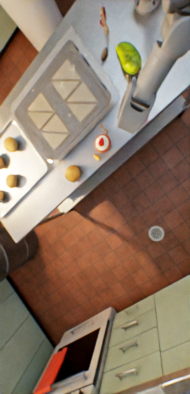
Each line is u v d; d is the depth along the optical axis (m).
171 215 1.620
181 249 1.645
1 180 0.989
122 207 1.733
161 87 0.707
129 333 1.448
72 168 0.817
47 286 2.146
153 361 1.092
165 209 1.626
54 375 1.413
